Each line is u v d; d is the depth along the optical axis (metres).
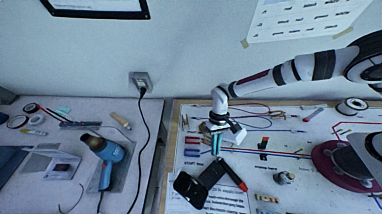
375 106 0.761
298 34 0.549
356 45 0.301
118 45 0.636
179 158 0.691
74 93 0.968
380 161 0.473
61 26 0.601
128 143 0.775
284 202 0.585
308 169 0.637
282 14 0.500
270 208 0.578
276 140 0.704
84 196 0.674
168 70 0.724
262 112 0.785
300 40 0.567
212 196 0.605
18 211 0.676
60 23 0.592
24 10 0.573
